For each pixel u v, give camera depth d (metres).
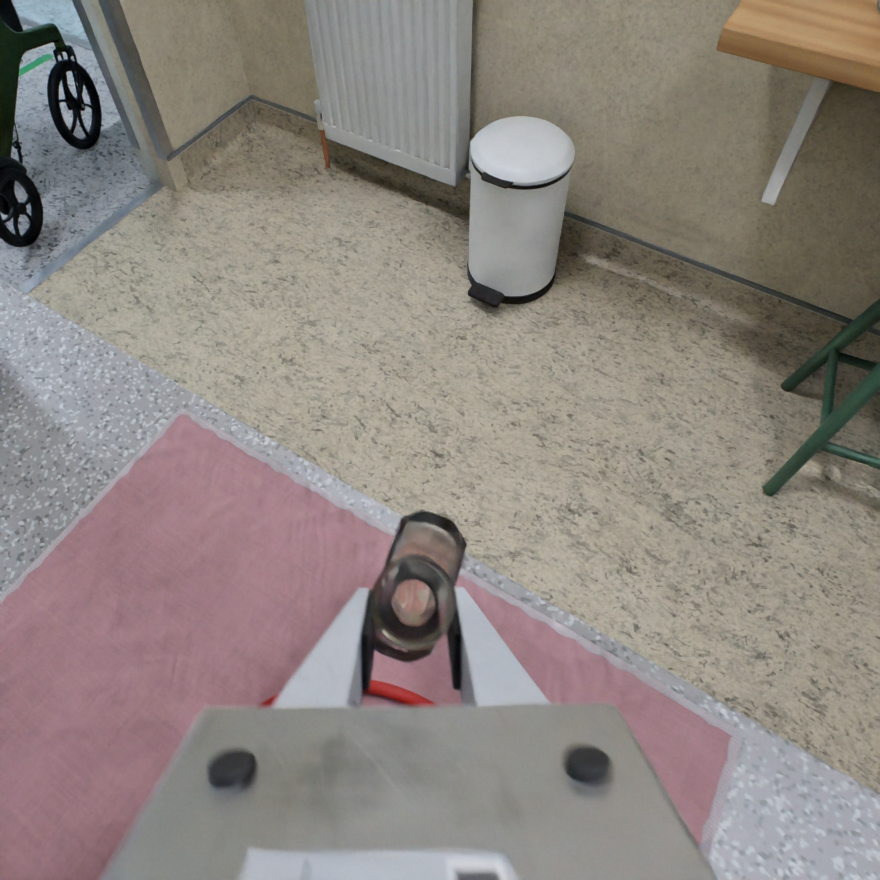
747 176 1.474
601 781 0.081
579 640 0.352
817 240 1.486
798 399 1.580
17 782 0.320
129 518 0.398
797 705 1.202
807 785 0.312
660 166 1.571
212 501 0.403
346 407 1.597
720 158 1.480
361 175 2.097
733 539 1.386
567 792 0.080
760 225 1.535
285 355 1.691
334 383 1.638
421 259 1.876
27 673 0.348
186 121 1.999
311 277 1.846
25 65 2.526
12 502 0.406
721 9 1.282
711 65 1.360
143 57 1.792
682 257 1.701
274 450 0.423
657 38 1.381
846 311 1.563
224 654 0.352
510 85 1.640
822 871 0.293
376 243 1.917
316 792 0.079
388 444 1.536
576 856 0.069
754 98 1.358
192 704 0.338
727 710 0.331
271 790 0.080
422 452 1.522
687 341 1.688
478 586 0.370
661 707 0.332
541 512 1.431
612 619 1.299
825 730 1.178
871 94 1.244
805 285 1.575
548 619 0.358
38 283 1.858
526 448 1.521
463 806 0.077
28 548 0.389
